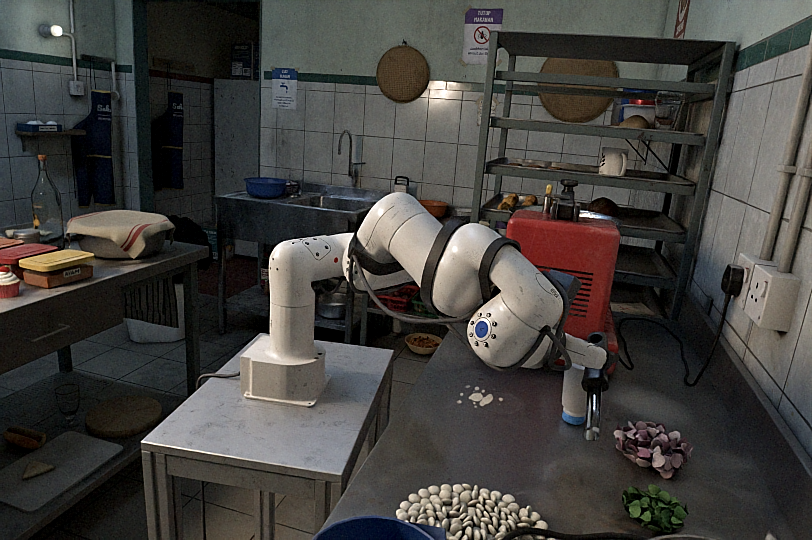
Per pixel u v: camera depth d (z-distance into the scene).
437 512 0.677
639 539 0.670
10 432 1.801
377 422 1.252
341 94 3.374
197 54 4.568
